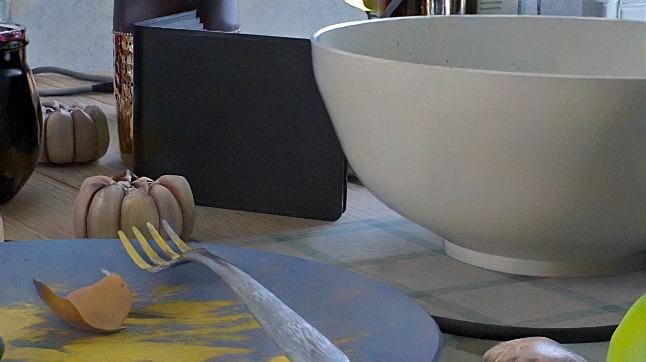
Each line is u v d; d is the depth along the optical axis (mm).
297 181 879
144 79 902
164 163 907
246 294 613
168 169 907
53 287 691
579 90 681
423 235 843
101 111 1019
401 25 887
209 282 695
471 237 751
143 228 784
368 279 669
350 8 1925
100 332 636
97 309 661
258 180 888
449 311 708
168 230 725
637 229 726
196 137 897
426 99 705
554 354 537
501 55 911
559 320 698
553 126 688
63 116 1000
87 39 1750
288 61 868
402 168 736
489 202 718
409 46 891
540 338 553
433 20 899
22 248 716
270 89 875
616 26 902
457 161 713
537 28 911
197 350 621
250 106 881
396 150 733
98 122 1014
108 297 663
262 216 886
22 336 634
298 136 874
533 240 733
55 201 915
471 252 784
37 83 1353
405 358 579
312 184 876
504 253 764
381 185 759
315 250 808
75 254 716
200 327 651
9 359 607
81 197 794
